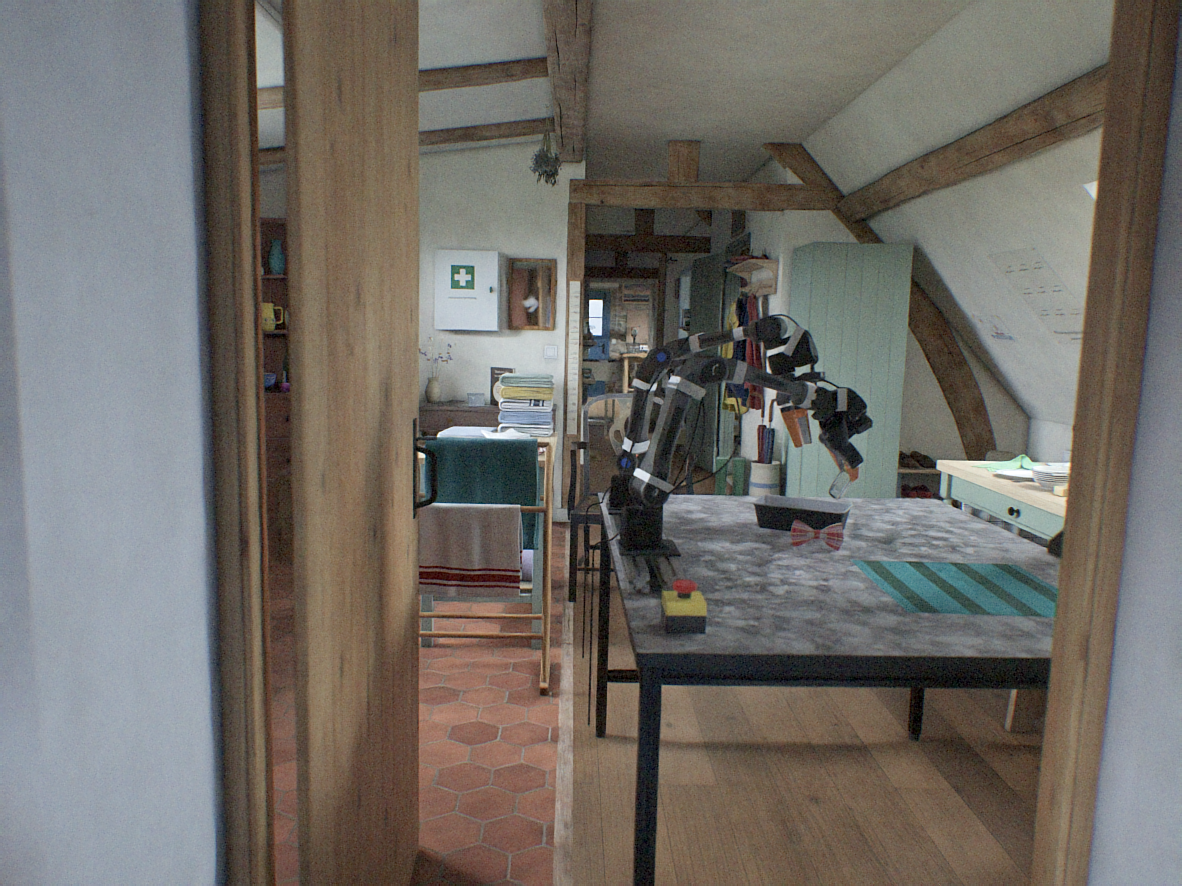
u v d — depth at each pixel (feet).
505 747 8.757
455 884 6.582
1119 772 3.229
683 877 6.732
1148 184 3.056
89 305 2.327
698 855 7.021
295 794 7.789
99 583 2.407
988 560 6.497
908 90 13.040
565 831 7.299
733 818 7.570
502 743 8.840
